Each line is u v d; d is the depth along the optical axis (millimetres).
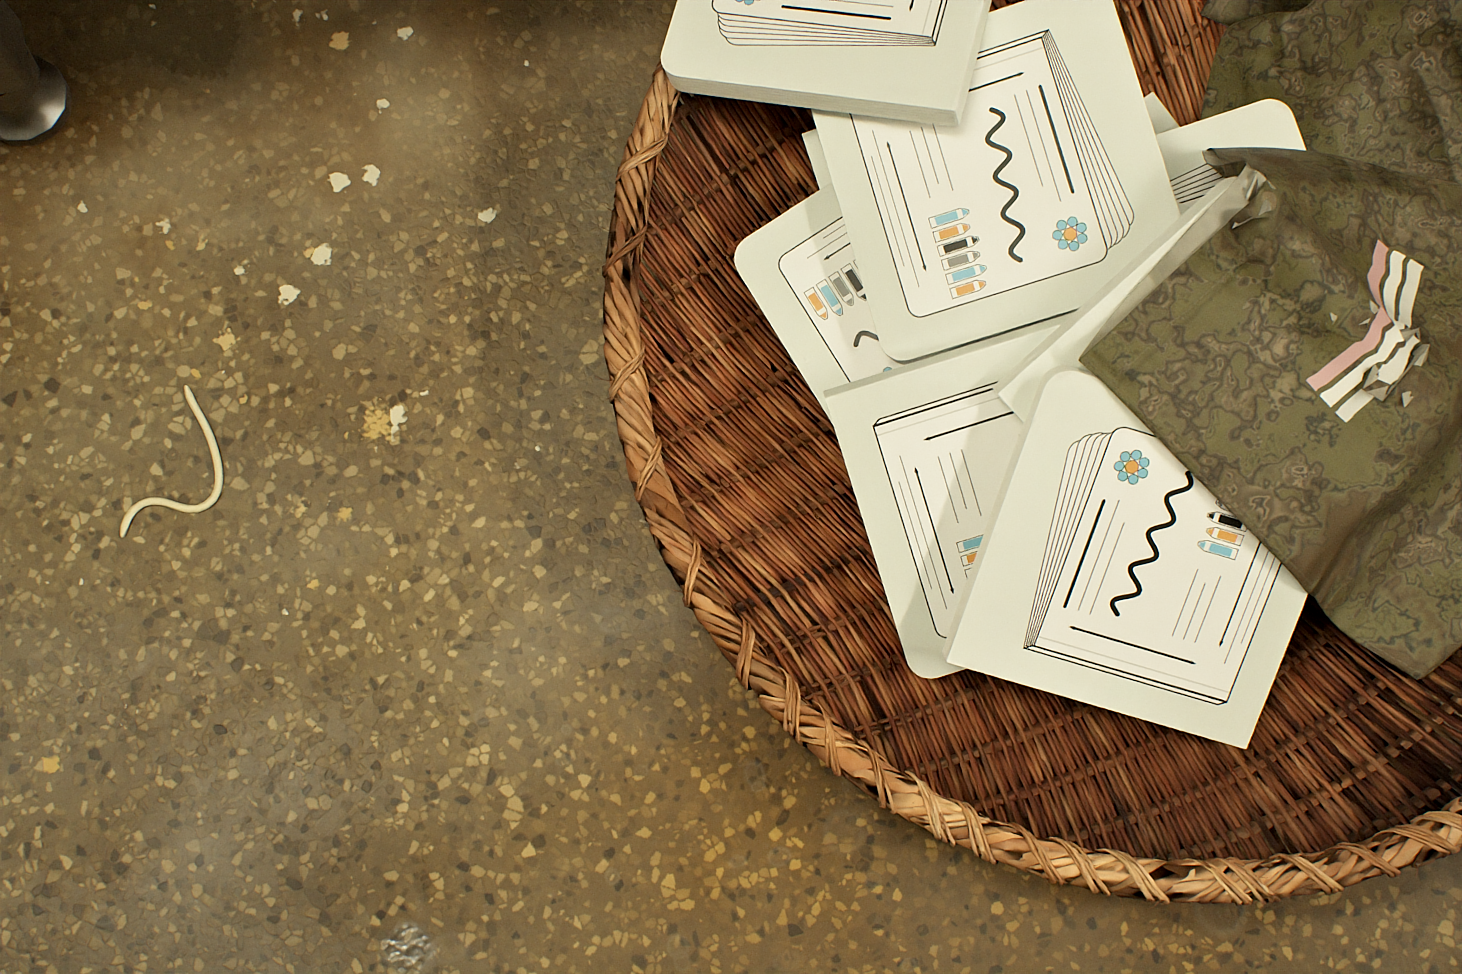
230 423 941
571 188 963
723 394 900
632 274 881
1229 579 837
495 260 957
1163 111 935
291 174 965
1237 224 804
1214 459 820
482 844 903
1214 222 810
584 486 935
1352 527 833
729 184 911
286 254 958
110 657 920
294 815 906
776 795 906
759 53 862
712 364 900
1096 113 848
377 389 944
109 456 939
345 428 941
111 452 939
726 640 855
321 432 940
